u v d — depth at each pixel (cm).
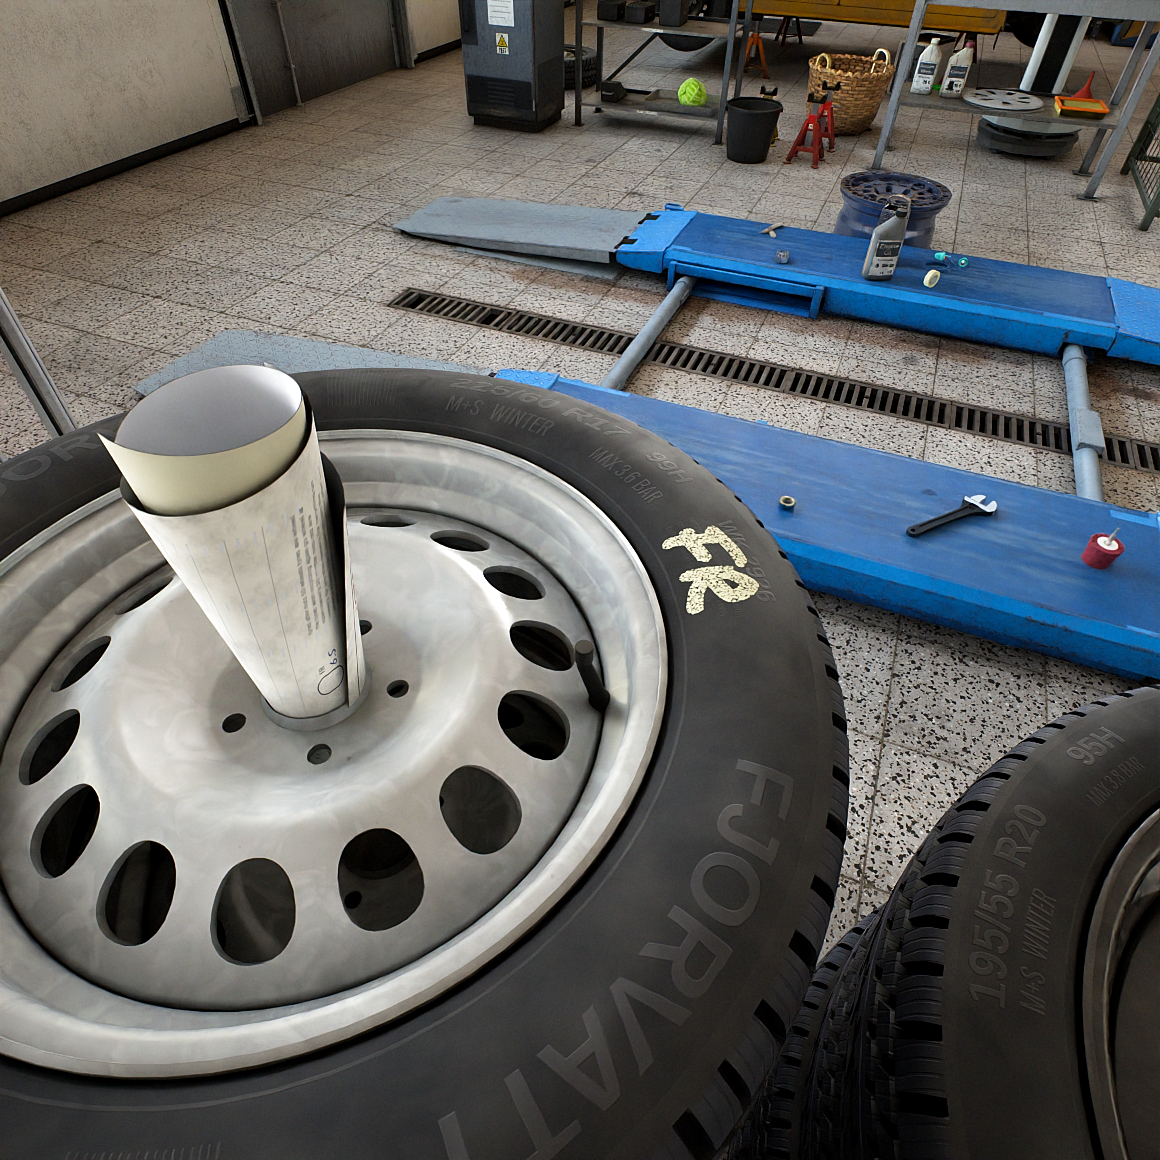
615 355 246.5
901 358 248.3
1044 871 45.8
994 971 41.7
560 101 437.9
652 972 32.1
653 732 41.9
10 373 231.9
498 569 56.4
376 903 61.2
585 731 48.0
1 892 40.4
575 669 50.9
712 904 34.2
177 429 36.8
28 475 55.7
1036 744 53.2
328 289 277.8
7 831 42.5
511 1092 29.0
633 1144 28.4
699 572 49.9
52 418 125.6
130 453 29.6
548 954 33.2
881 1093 42.6
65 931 38.8
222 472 30.8
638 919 33.9
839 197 358.5
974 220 339.8
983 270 267.6
